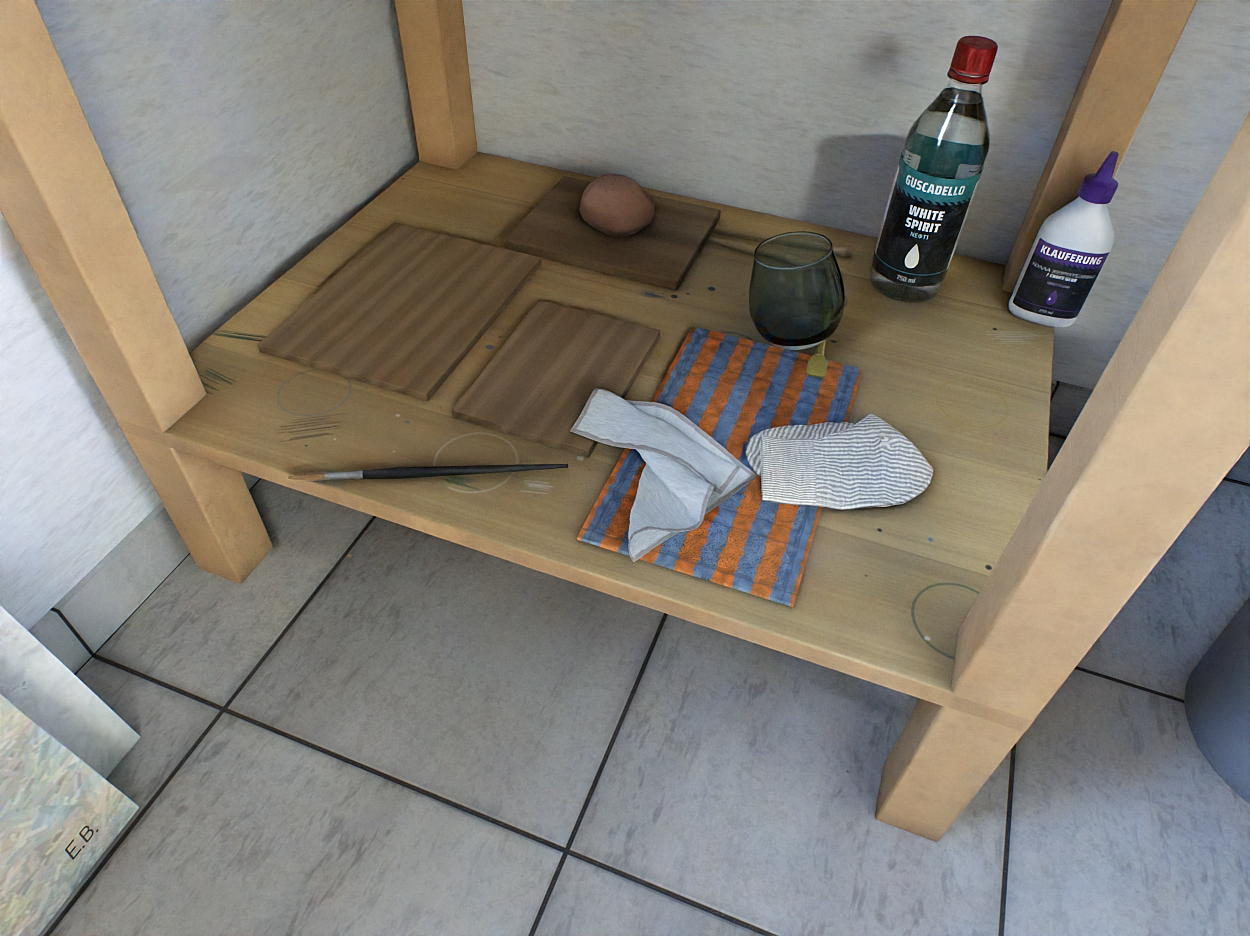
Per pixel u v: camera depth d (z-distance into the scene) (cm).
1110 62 73.2
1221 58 75.9
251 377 77.2
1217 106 78.5
